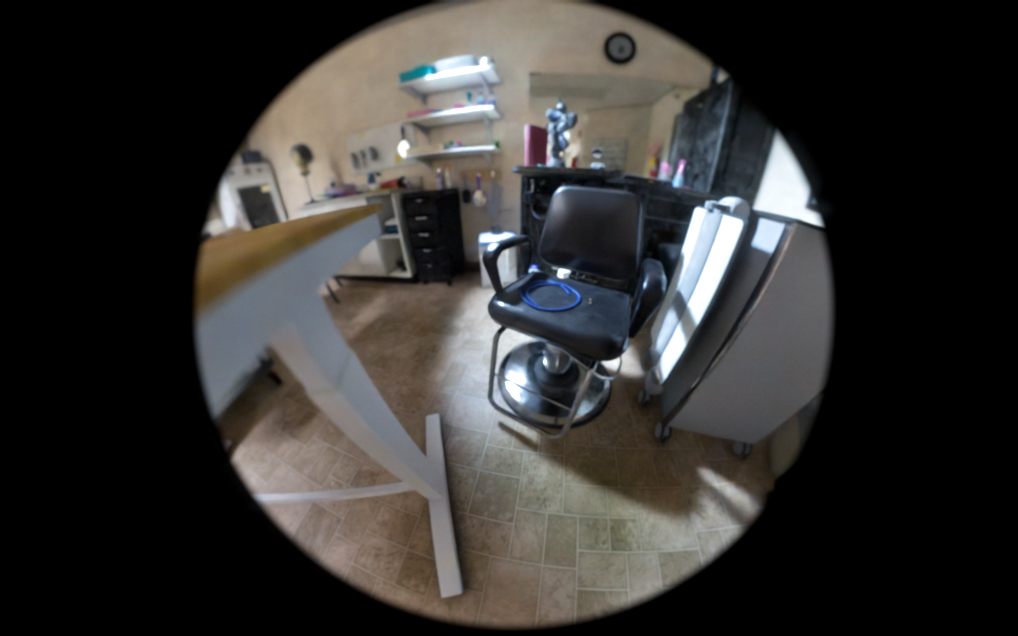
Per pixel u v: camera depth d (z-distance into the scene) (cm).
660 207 128.0
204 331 6.4
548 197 102.5
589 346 56.4
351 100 138.5
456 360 113.6
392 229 172.7
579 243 82.8
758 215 38.8
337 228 20.4
